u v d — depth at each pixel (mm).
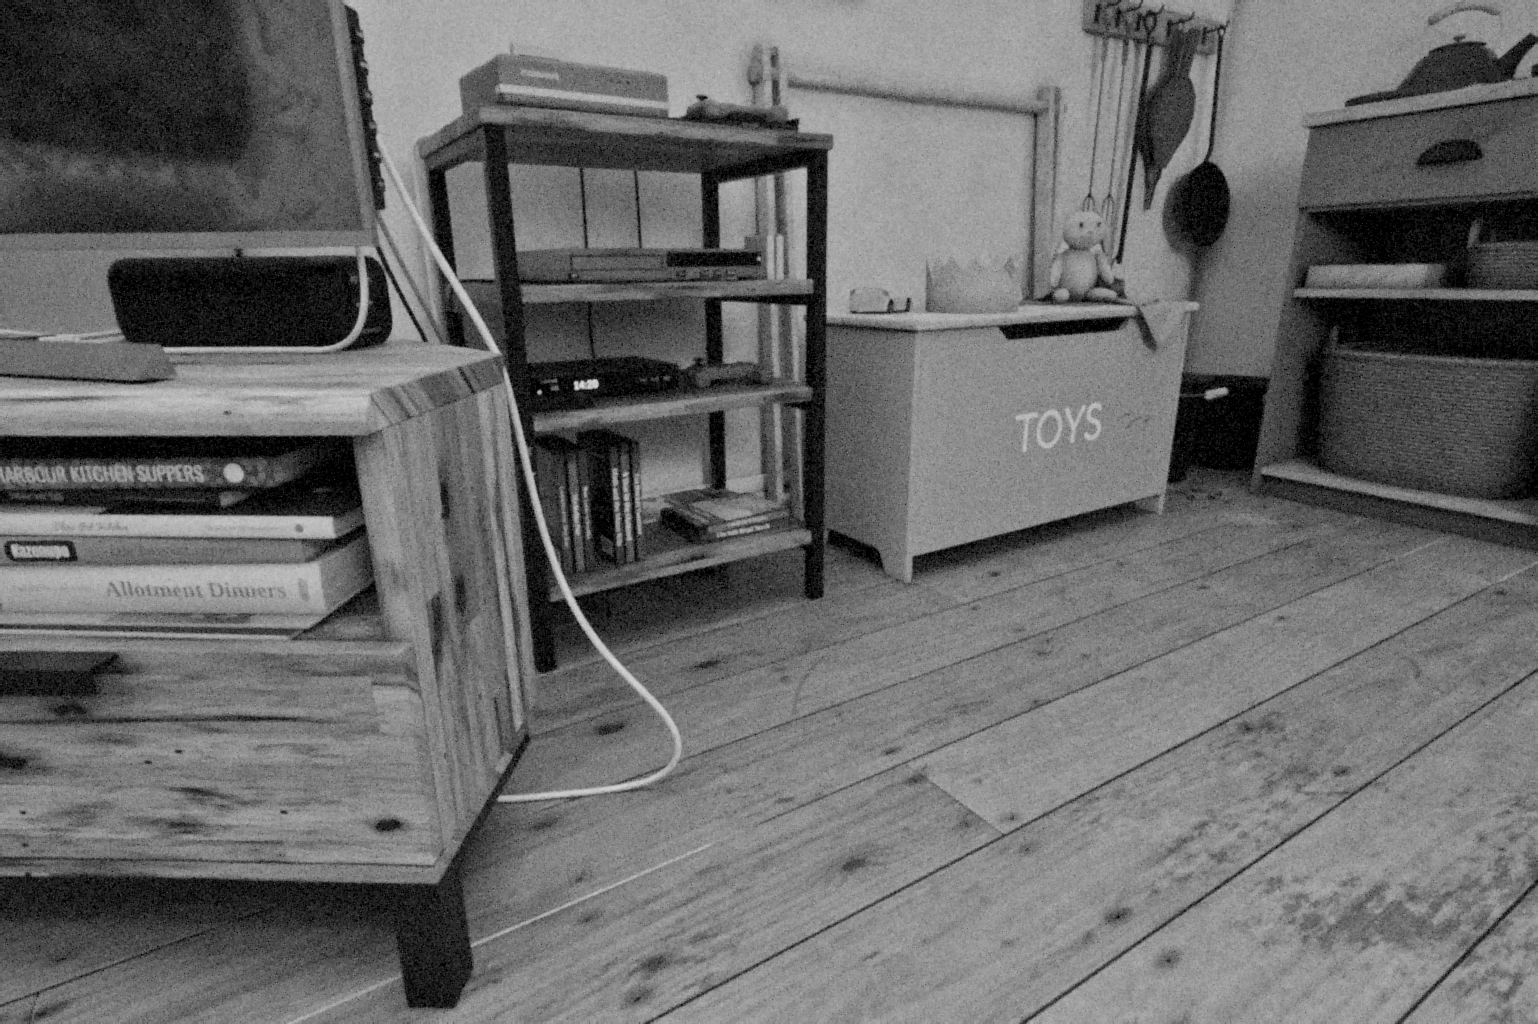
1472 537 1725
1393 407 1807
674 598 1466
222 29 638
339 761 590
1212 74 2334
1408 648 1242
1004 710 1084
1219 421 2266
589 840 850
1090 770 955
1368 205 1756
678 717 1079
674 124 1101
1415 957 698
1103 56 2015
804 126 1689
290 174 666
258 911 765
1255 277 2378
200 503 597
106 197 681
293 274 766
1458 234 1960
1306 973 683
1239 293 2422
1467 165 1596
